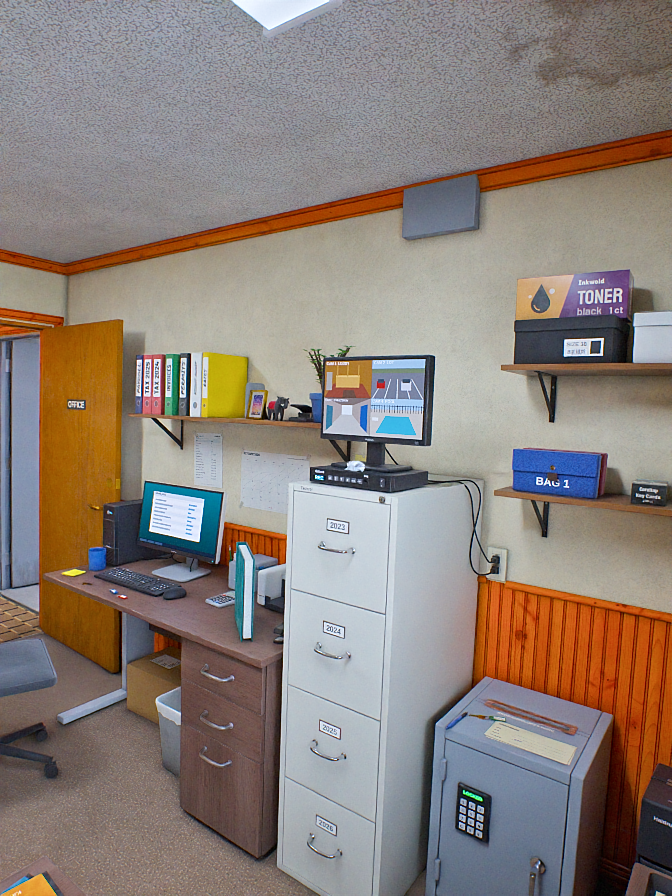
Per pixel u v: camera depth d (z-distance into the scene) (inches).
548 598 78.28
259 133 72.16
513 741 65.70
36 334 158.23
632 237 70.86
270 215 103.52
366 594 65.55
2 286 135.03
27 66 58.42
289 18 46.54
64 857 74.96
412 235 86.98
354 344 95.89
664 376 69.29
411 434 68.38
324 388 75.80
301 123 69.21
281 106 65.36
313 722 70.71
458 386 85.20
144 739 103.27
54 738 102.08
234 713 76.73
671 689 69.66
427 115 66.13
